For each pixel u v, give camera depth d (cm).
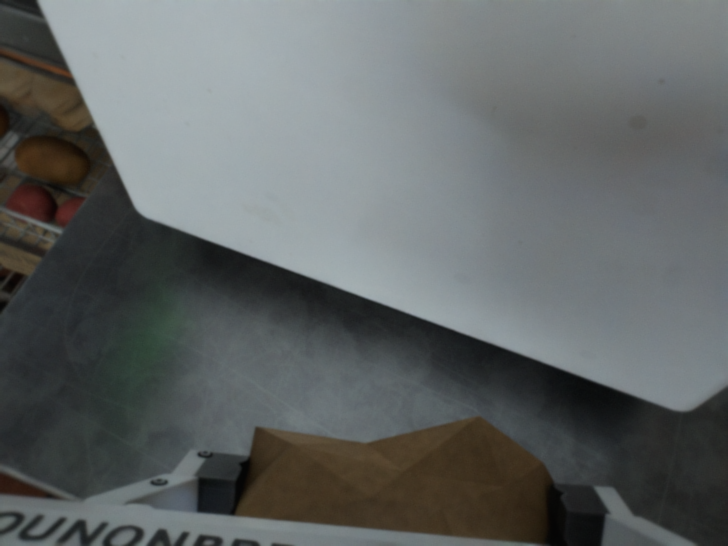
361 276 41.0
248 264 50.2
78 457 42.9
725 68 20.8
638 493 43.4
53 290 48.5
